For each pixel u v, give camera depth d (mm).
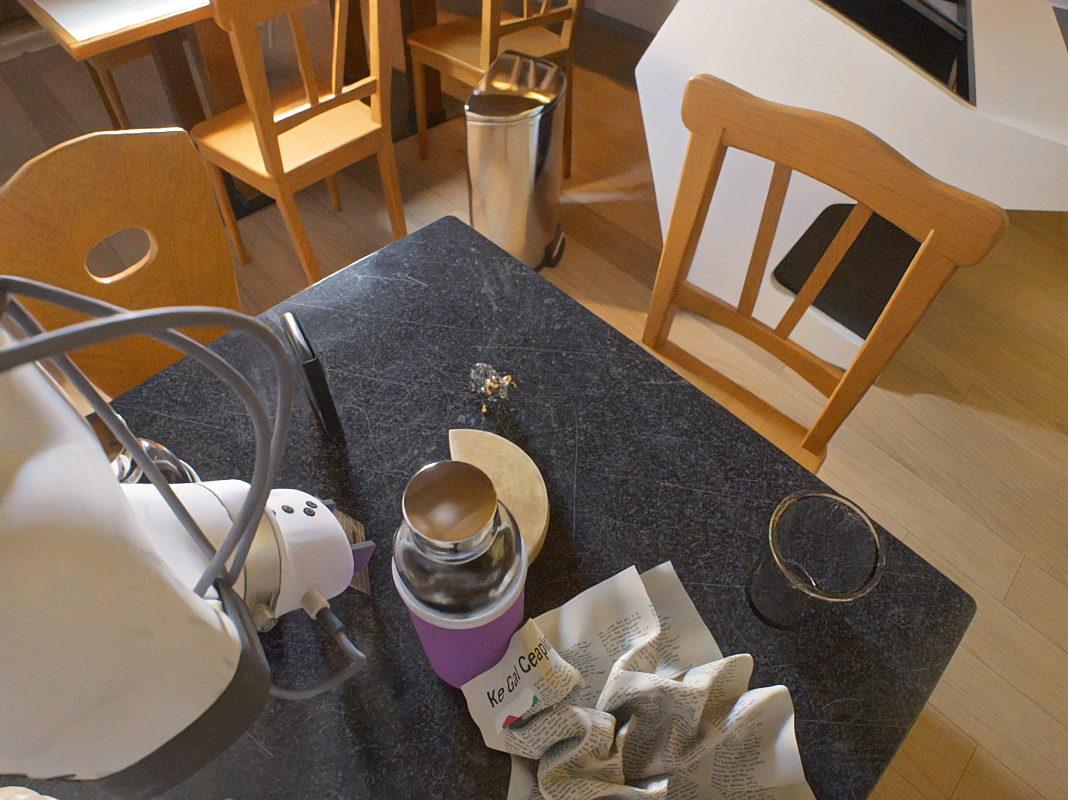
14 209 660
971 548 1312
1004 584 1254
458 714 419
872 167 688
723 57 1227
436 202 2062
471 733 411
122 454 288
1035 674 1126
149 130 743
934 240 670
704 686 380
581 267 1869
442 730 412
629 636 431
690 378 1007
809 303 836
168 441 553
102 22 1227
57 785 368
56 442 154
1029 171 1065
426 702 423
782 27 1127
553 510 523
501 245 1700
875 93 1124
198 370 607
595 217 2030
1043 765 1018
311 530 317
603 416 586
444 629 318
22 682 124
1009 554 1301
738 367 1639
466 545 271
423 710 420
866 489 1410
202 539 232
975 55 1260
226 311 156
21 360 107
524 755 374
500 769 397
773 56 1175
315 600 299
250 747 396
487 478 286
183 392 589
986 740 1050
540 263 1834
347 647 288
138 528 166
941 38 1404
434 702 424
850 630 459
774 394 1585
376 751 400
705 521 520
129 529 160
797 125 724
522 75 1497
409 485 282
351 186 2118
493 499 279
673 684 378
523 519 487
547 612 444
